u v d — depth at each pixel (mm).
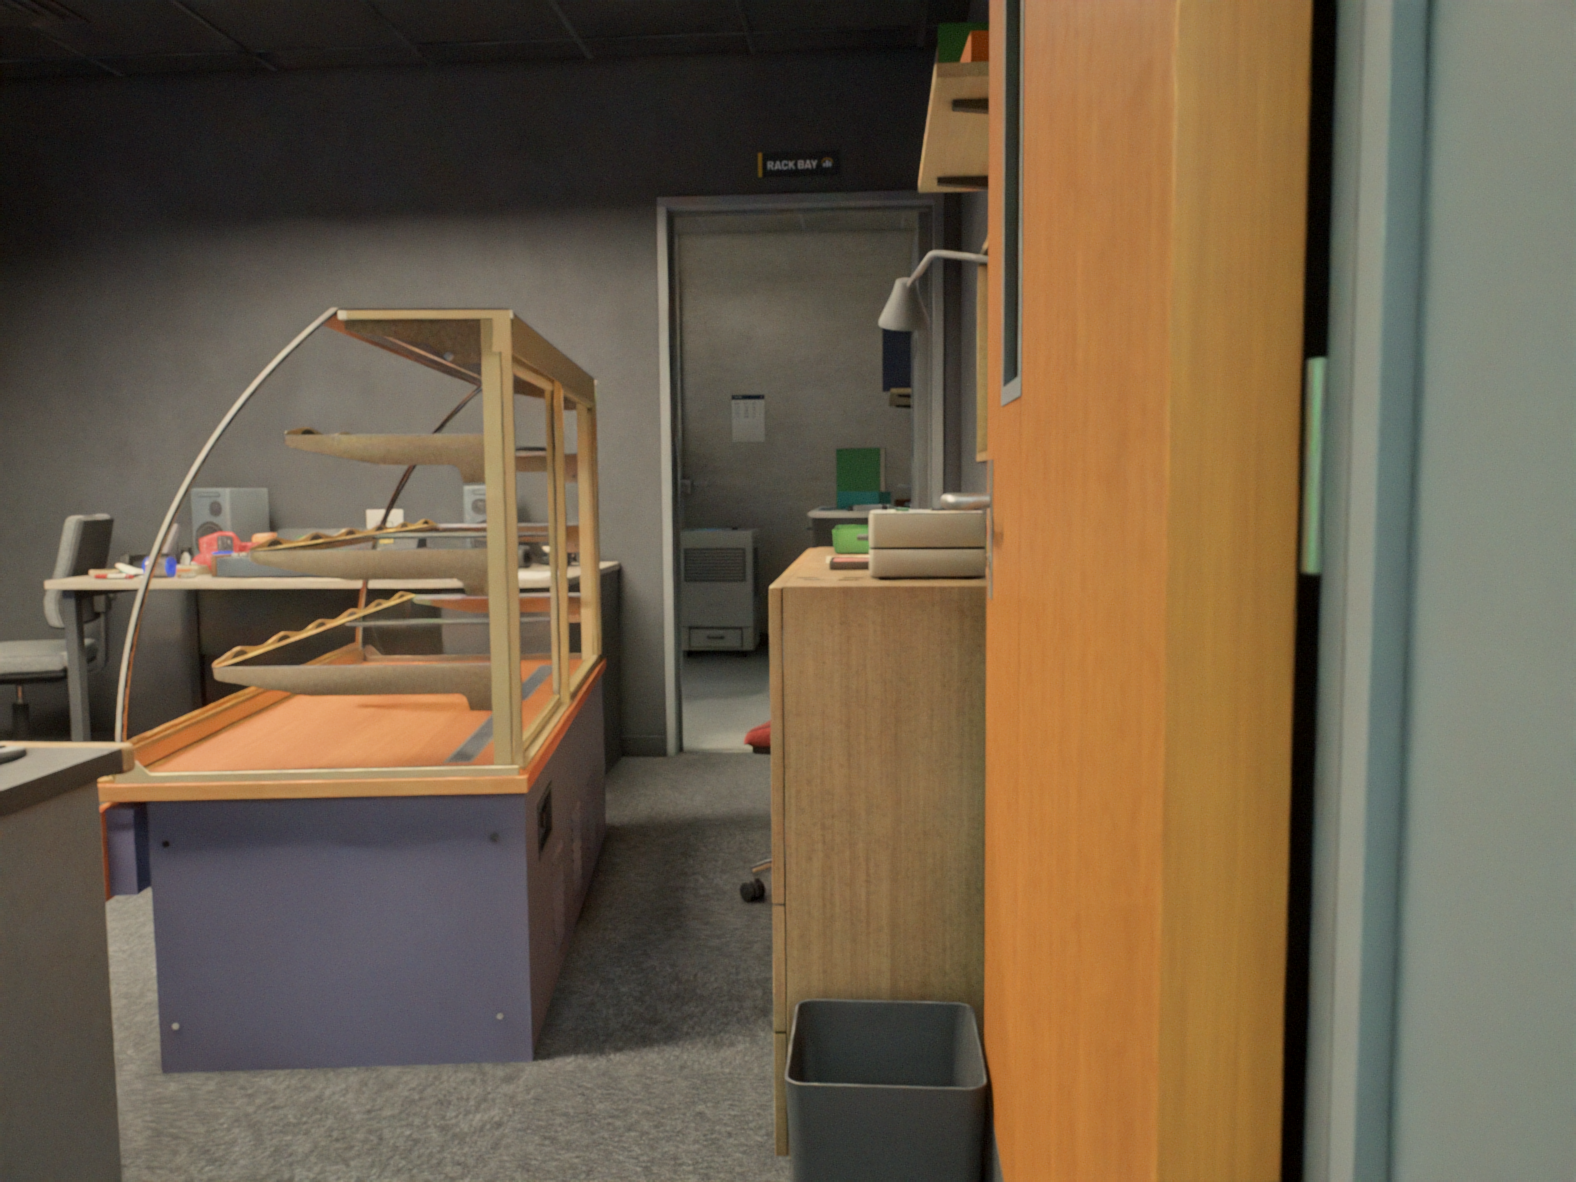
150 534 4786
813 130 4461
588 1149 1933
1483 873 423
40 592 4842
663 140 4504
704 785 4251
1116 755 718
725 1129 1989
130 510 4784
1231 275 580
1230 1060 613
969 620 1702
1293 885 913
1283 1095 937
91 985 1399
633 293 4562
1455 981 444
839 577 1862
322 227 4629
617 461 4622
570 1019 2403
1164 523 597
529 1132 1985
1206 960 609
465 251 4596
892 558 1799
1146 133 634
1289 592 590
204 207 4656
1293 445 584
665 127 4500
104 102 4650
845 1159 1512
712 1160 1898
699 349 7745
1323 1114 576
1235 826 602
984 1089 1497
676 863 3382
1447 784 450
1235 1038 612
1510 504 405
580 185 4542
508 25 4168
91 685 4860
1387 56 467
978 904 1736
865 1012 1742
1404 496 479
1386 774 489
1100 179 765
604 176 4532
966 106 1947
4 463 4806
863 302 7642
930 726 1719
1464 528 436
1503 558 409
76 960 1373
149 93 4634
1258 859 603
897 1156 1506
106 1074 1426
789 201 4481
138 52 4392
